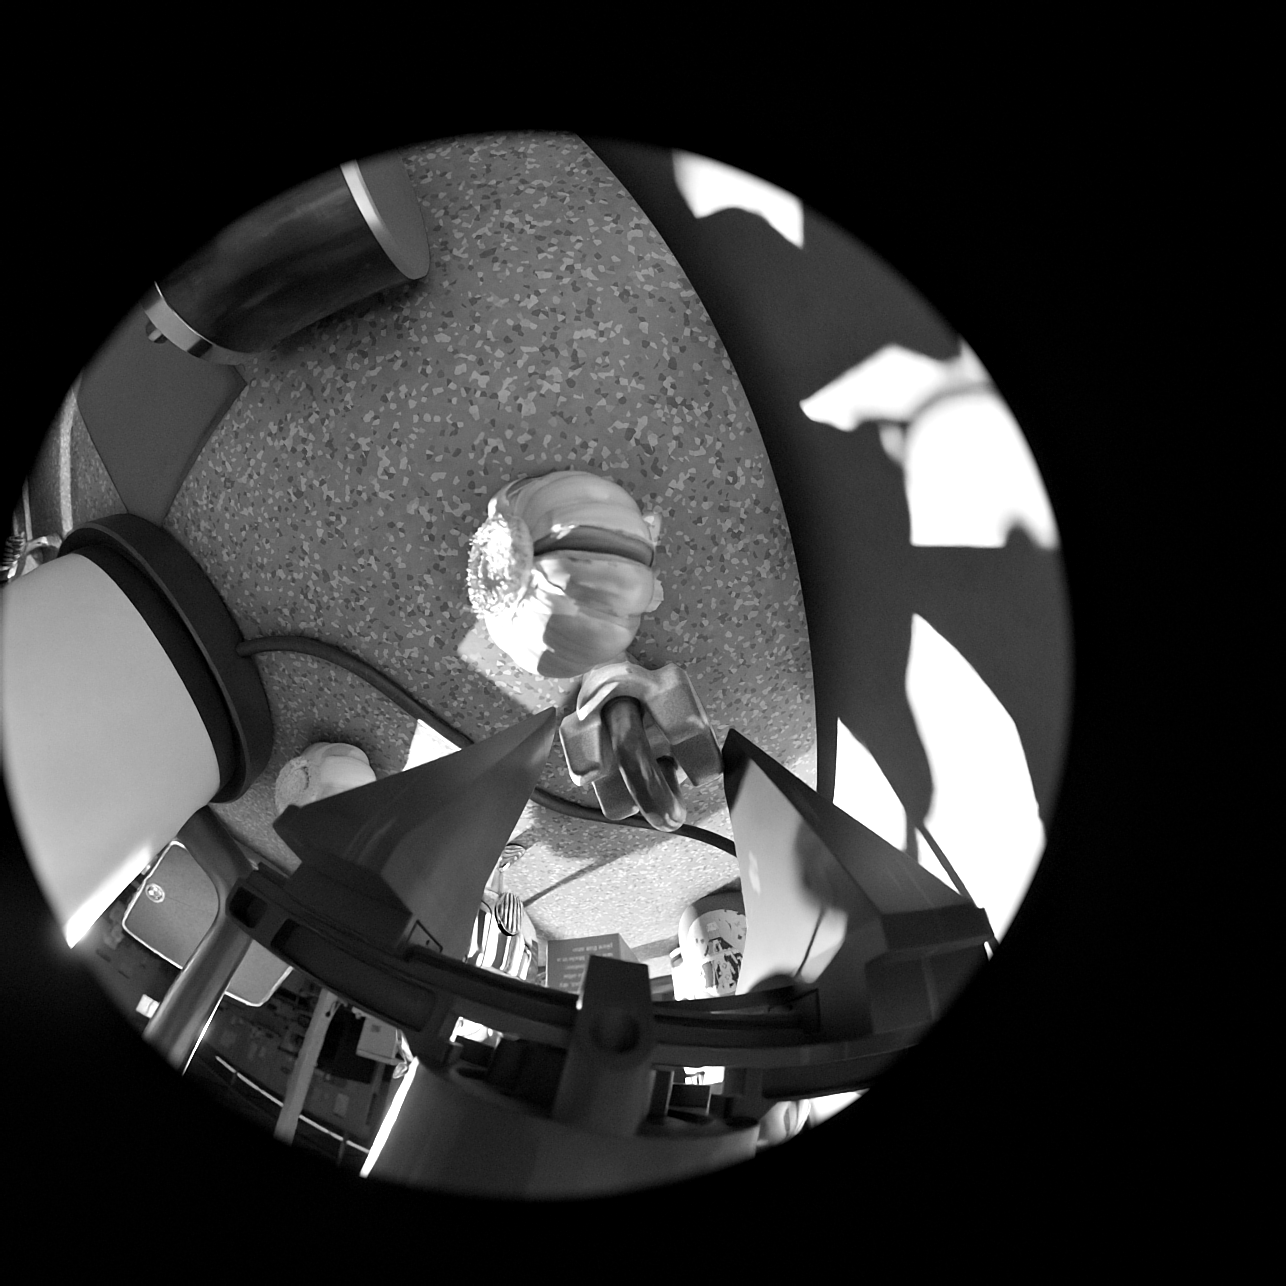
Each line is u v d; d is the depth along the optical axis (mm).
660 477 99
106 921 2185
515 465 101
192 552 117
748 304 68
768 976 54
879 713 104
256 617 131
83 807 63
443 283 73
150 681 96
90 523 87
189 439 91
